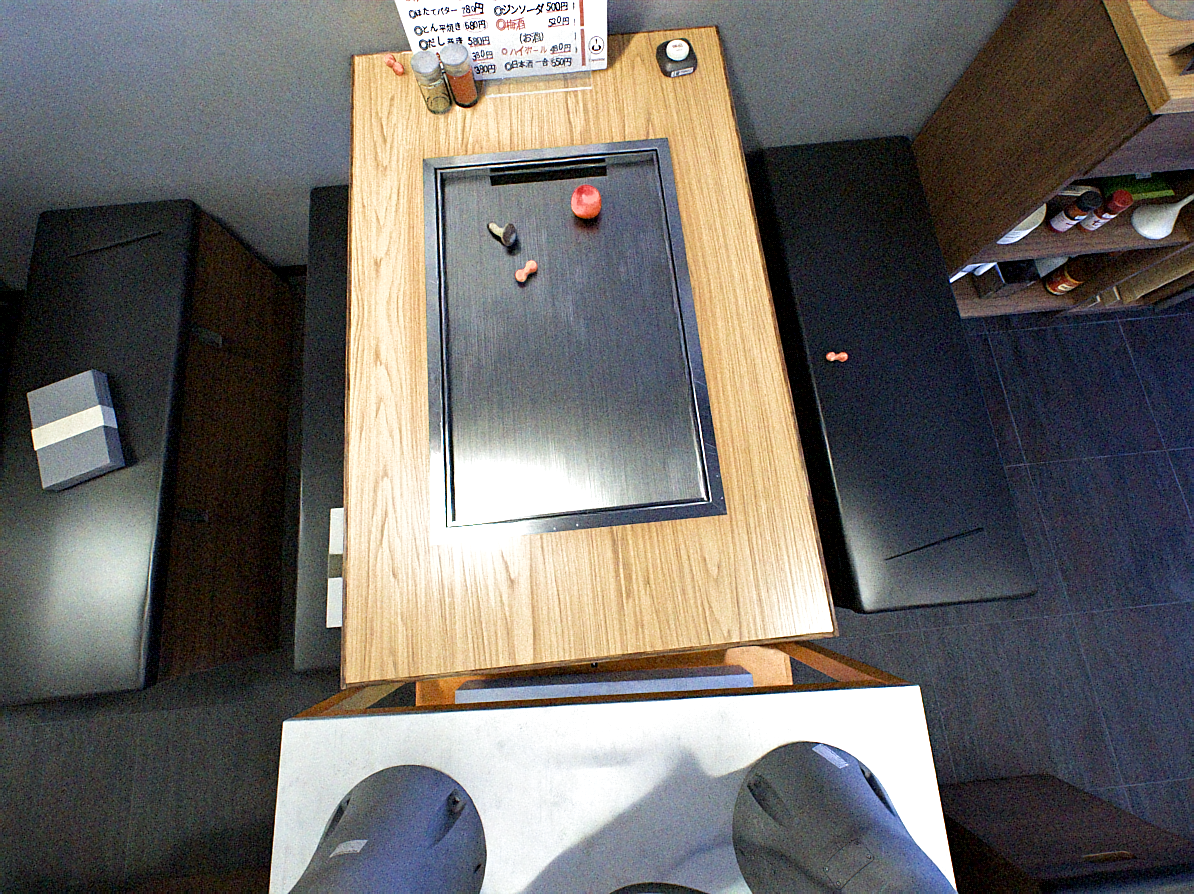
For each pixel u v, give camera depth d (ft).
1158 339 5.137
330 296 3.734
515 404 2.644
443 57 2.766
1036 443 4.892
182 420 3.676
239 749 4.305
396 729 2.343
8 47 2.926
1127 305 5.097
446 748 2.323
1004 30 3.364
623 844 2.232
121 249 3.826
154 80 3.194
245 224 4.516
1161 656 4.444
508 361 2.700
